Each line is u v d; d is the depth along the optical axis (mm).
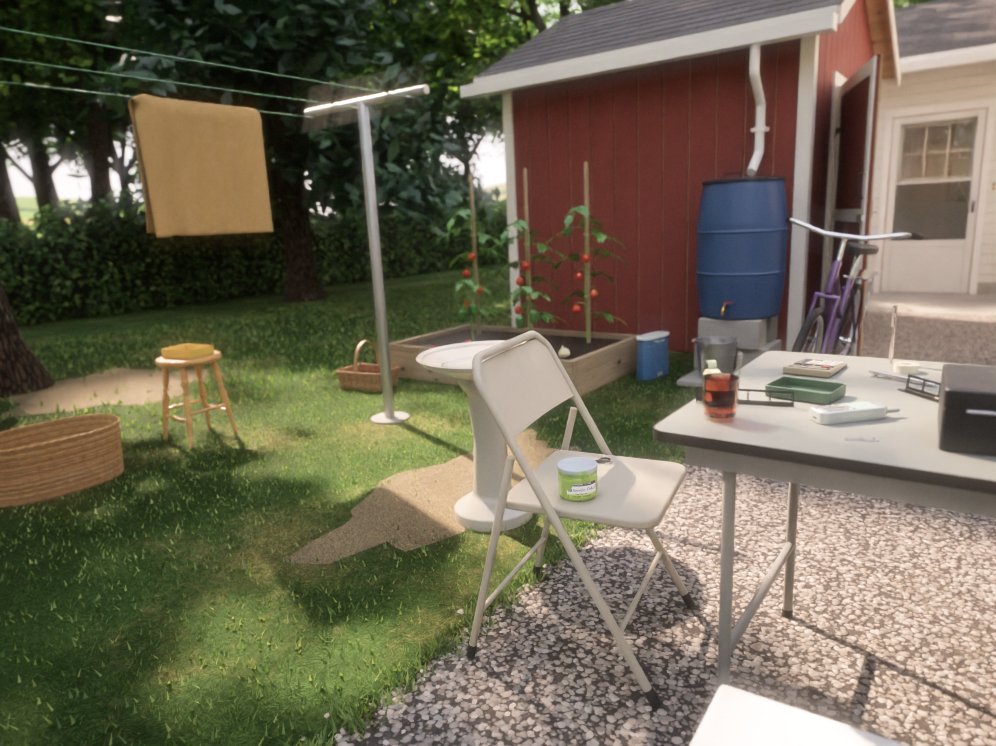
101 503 2871
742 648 1719
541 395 1777
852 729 1003
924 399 1325
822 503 2531
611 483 1684
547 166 5698
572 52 5324
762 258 4280
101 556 2390
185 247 11093
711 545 2255
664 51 4647
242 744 1479
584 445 3301
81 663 1790
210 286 11275
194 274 11192
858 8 5474
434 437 3538
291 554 2336
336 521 2581
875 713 1475
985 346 5050
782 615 1846
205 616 1982
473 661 1720
